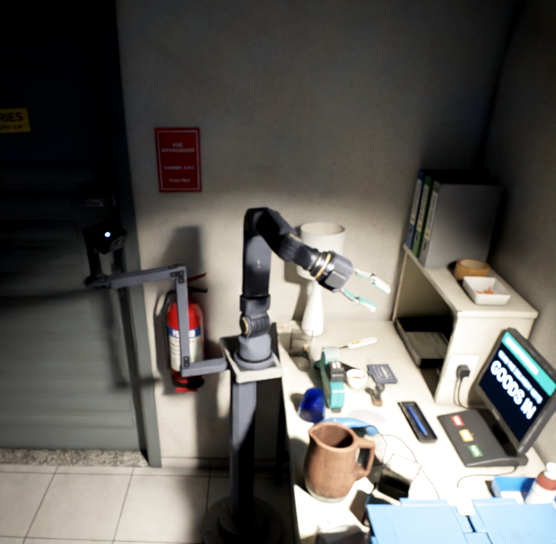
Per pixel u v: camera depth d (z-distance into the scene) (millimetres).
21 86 1766
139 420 2590
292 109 1667
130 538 2229
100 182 1945
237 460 1974
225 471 2567
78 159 1902
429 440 1381
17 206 2009
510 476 1218
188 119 1703
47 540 2229
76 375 2455
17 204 2005
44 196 1982
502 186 1498
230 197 1837
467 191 1505
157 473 2566
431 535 830
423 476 1290
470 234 1580
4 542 2221
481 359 1455
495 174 1605
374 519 862
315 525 1164
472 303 1404
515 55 1467
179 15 1533
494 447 1326
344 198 1816
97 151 1883
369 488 1259
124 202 1858
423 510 876
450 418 1457
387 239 1888
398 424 1470
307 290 2018
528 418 1209
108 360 2396
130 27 1558
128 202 1857
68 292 2211
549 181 1298
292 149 1736
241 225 1890
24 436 2695
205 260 1974
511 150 1494
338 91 1627
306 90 1632
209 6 1514
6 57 1716
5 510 2380
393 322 1999
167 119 1707
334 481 1163
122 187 1828
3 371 2461
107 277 1371
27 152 1897
